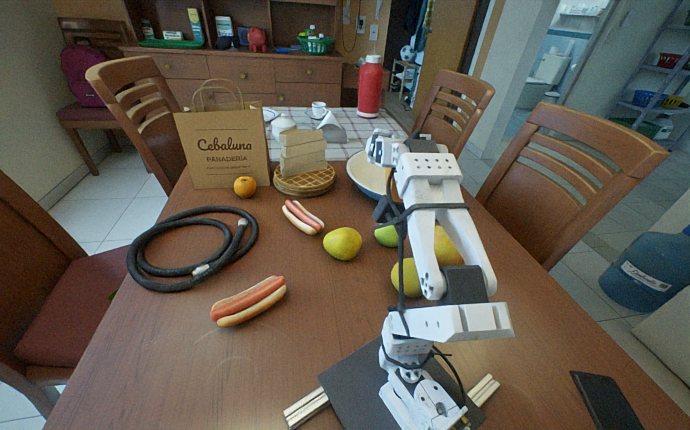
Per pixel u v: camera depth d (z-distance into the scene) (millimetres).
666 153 600
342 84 2291
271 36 2053
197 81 1996
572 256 1774
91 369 385
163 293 489
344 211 720
